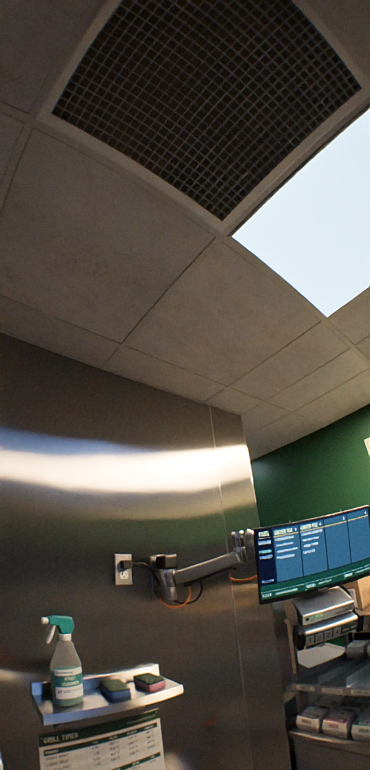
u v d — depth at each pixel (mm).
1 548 659
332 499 1860
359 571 816
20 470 830
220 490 1357
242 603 1061
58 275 862
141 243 812
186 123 546
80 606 703
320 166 637
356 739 532
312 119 529
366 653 1083
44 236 743
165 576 869
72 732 414
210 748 550
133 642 720
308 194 706
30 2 263
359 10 302
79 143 552
